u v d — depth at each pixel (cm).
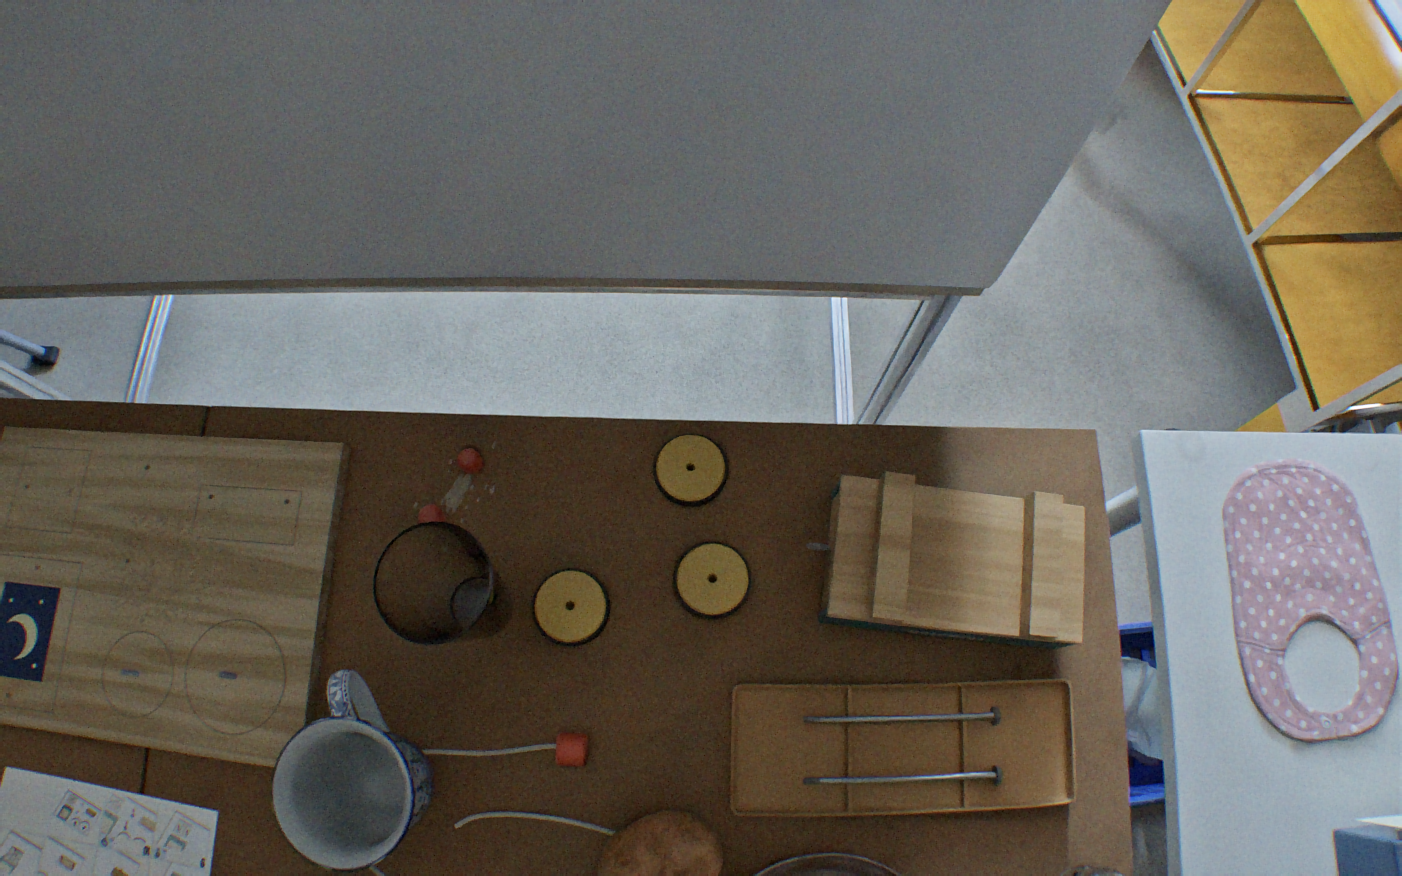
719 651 68.6
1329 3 91.4
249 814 62.4
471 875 61.4
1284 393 158.2
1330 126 124.2
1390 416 156.4
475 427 75.8
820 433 75.9
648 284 72.9
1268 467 74.6
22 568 67.8
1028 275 167.4
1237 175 118.7
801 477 74.4
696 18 43.1
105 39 41.9
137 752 63.8
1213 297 166.5
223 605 67.3
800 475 74.4
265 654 65.9
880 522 64.5
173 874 60.0
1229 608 69.7
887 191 58.0
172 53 43.6
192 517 70.2
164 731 63.0
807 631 69.3
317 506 70.9
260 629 66.7
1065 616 63.9
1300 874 60.5
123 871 59.8
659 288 75.8
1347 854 59.5
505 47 45.0
